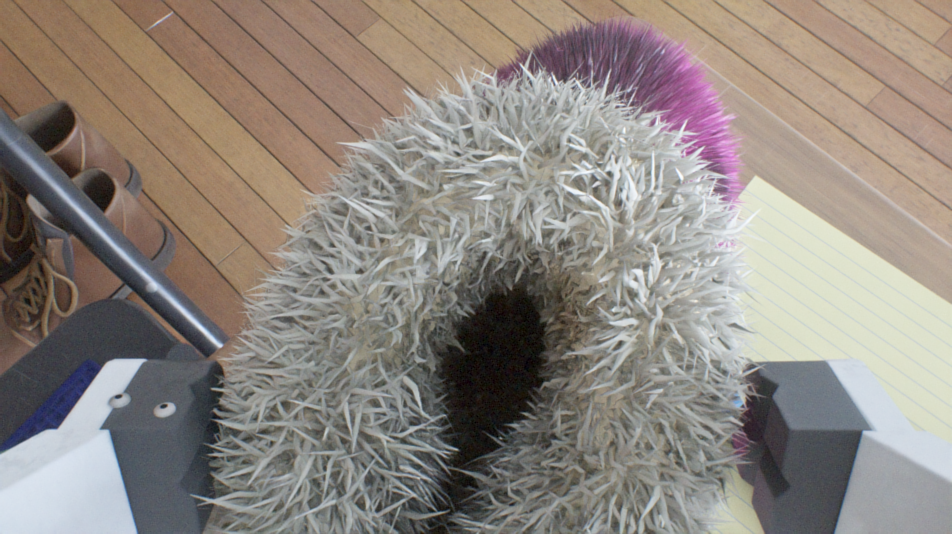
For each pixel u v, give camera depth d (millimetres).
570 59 182
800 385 101
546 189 96
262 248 1120
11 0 1296
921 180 1154
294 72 1236
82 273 994
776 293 291
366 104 1212
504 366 200
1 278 1091
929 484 87
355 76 1232
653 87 183
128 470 99
